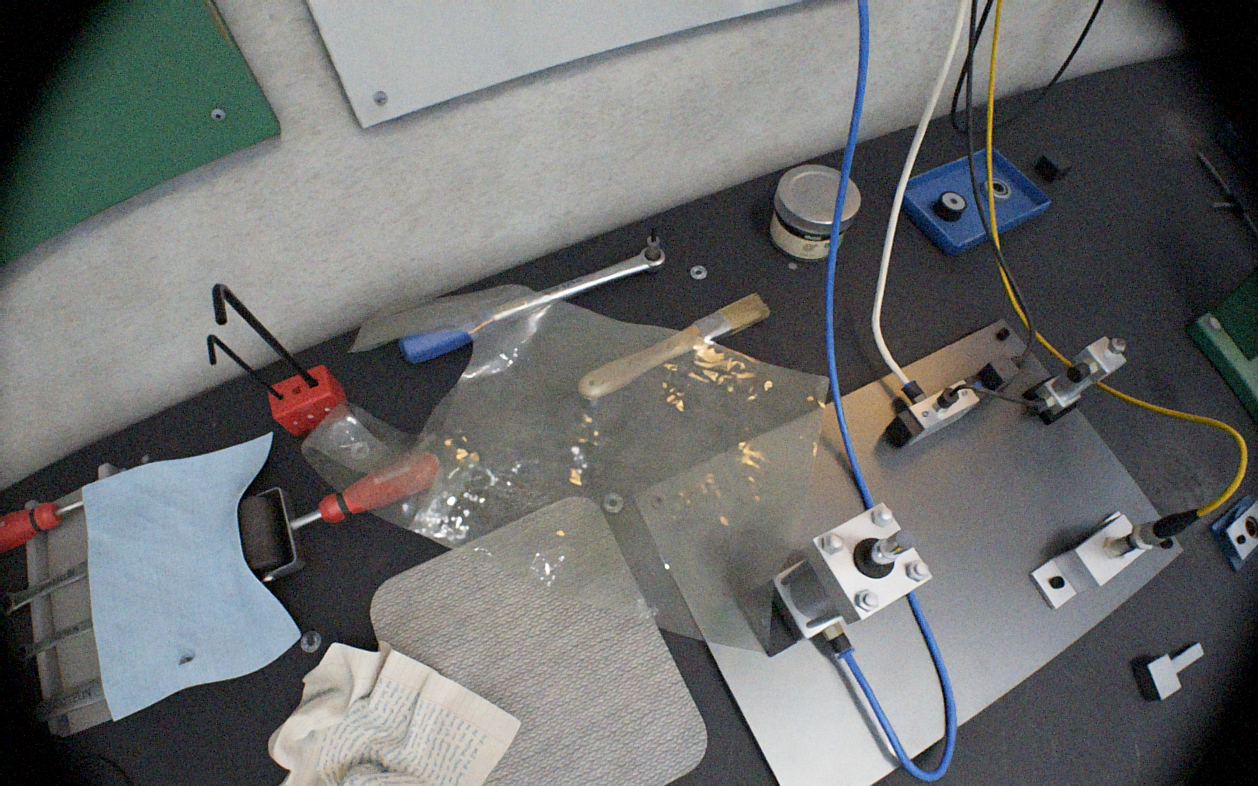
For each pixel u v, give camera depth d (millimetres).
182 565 449
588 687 416
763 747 388
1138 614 430
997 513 458
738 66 516
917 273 585
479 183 500
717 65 505
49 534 466
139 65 289
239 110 343
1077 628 415
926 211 620
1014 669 404
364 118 391
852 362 539
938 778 365
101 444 511
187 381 523
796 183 562
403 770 389
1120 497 461
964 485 469
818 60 549
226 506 480
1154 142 692
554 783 388
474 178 494
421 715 395
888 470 476
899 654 413
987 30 608
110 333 439
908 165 460
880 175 649
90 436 513
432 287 577
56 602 439
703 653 429
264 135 365
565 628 435
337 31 335
